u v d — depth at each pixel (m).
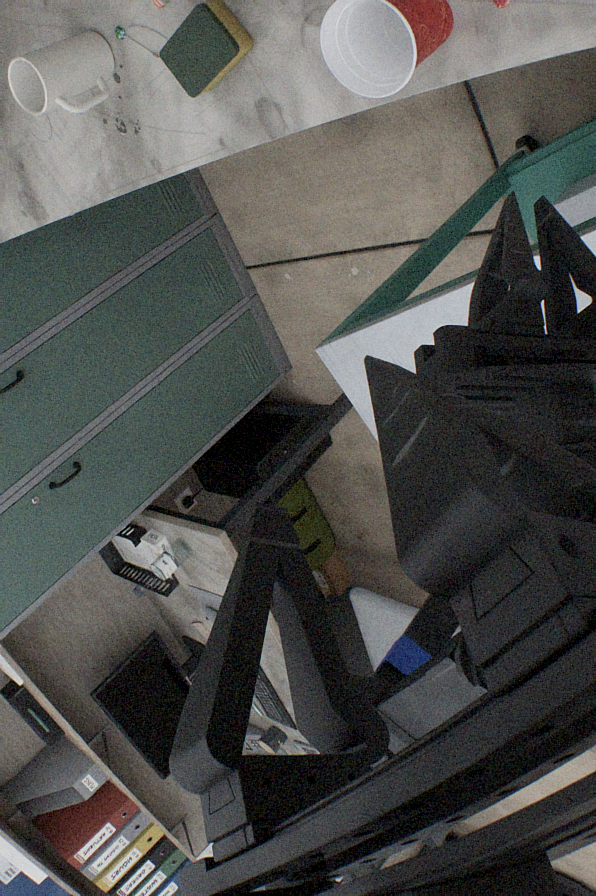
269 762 0.146
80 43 0.779
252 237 2.198
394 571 2.717
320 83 0.638
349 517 2.723
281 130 0.707
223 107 0.742
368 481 2.505
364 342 0.898
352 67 0.505
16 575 1.819
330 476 2.655
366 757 0.157
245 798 0.137
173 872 2.374
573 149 1.121
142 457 2.056
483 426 0.137
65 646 2.409
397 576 2.722
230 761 0.143
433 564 0.100
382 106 1.597
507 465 0.130
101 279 1.967
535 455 0.127
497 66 0.505
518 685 0.089
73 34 0.832
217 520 2.818
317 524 2.742
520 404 0.347
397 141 1.628
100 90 0.863
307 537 2.718
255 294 2.336
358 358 0.923
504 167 1.268
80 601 2.446
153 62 0.771
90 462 1.953
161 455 2.097
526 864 0.093
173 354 2.121
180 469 2.139
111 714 2.305
